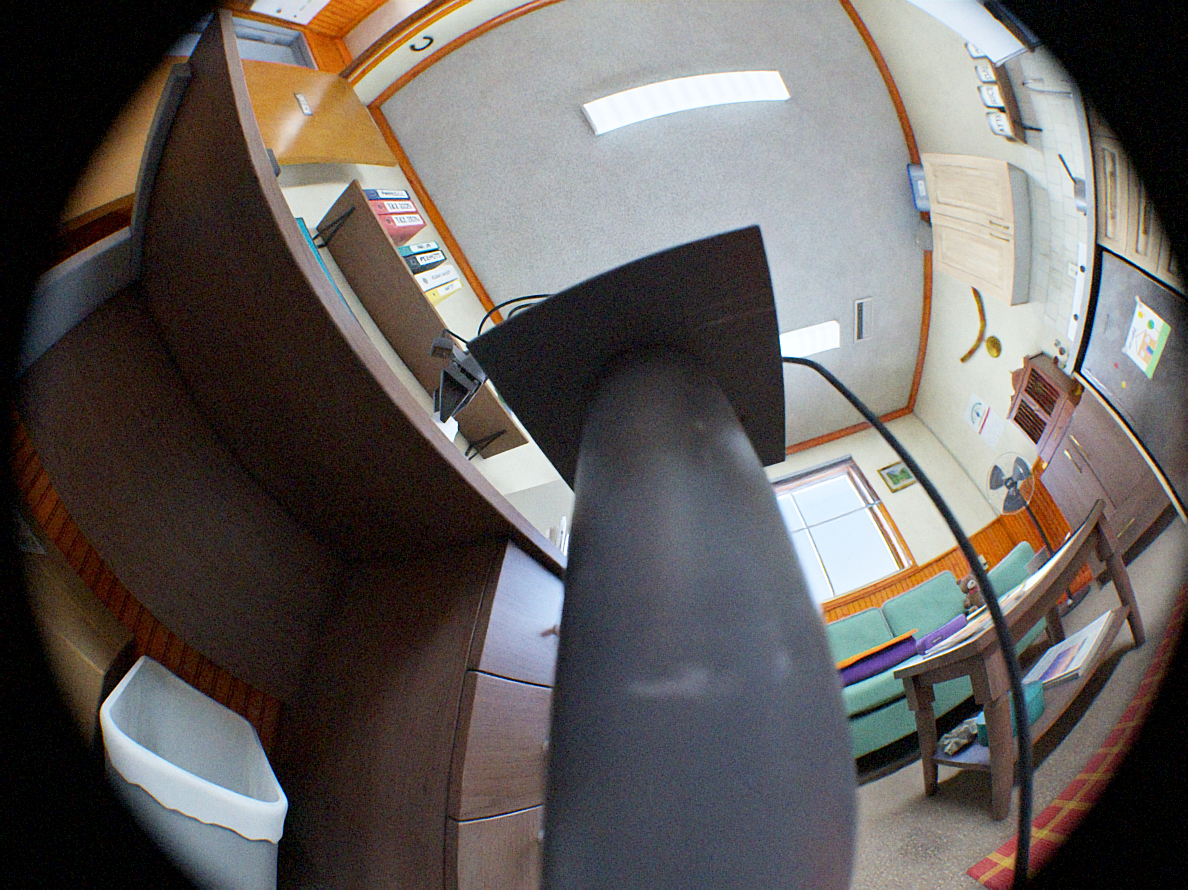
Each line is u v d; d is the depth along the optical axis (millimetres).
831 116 646
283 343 167
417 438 251
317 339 172
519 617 319
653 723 50
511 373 219
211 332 127
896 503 1626
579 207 1302
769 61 471
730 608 67
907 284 1301
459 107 770
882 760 416
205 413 208
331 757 149
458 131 891
